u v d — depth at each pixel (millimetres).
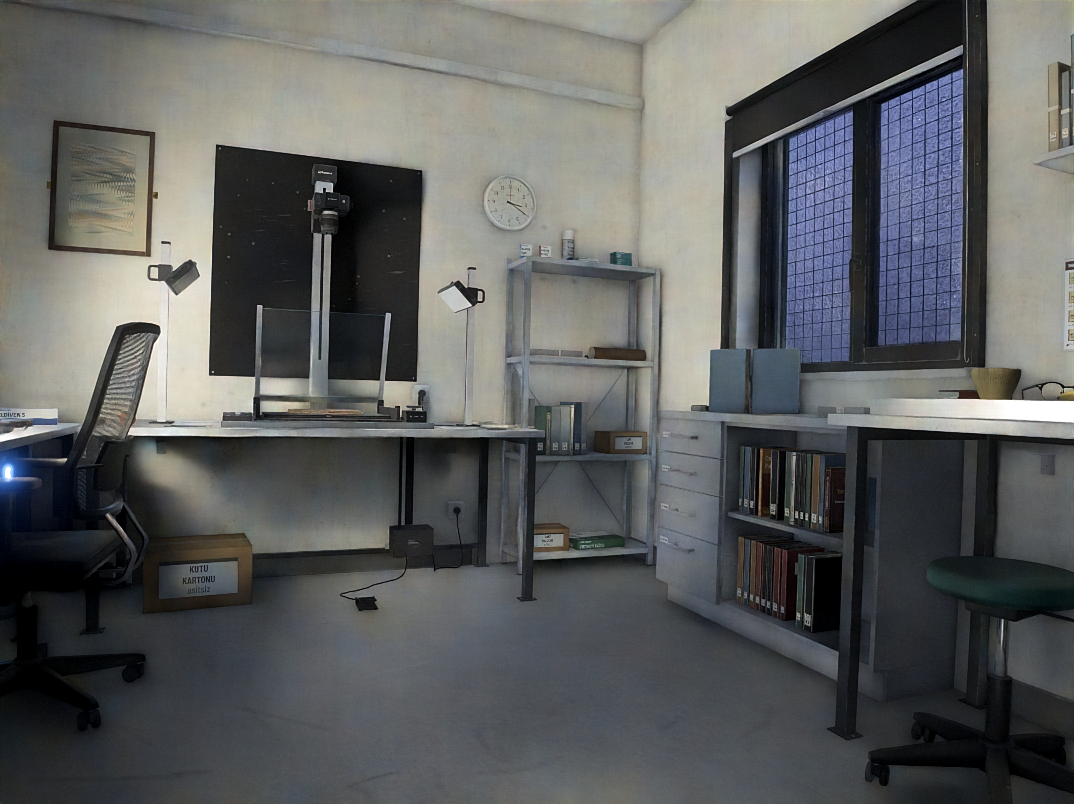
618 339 4262
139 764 1715
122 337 1883
